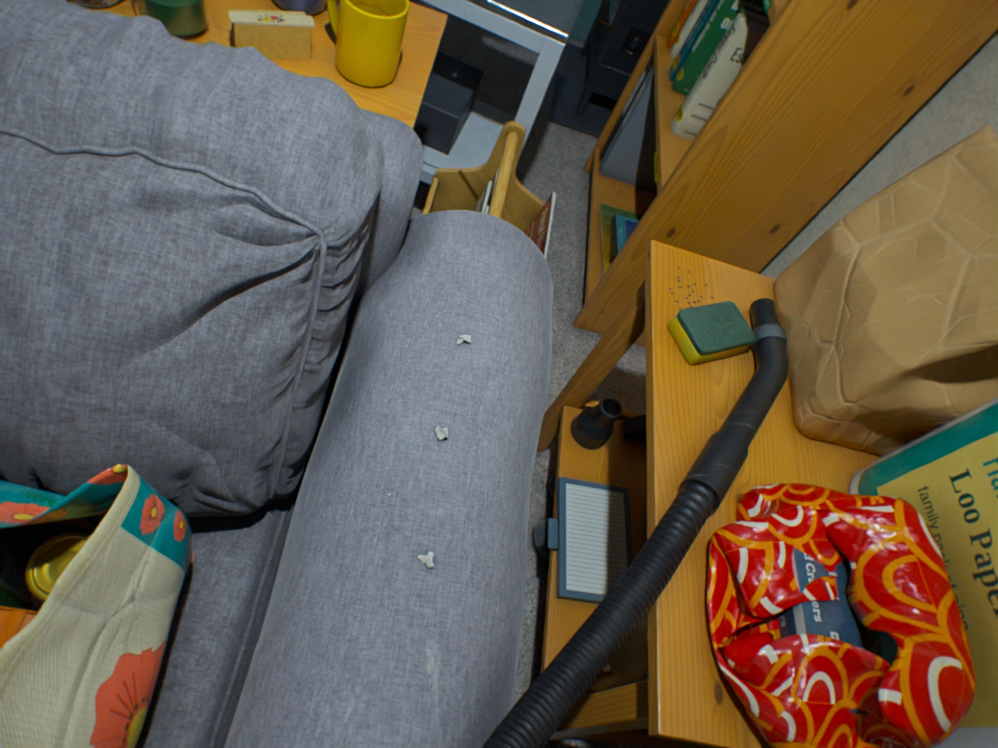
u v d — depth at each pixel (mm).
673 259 901
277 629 557
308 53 805
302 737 479
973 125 928
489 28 1120
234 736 521
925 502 666
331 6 801
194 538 690
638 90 1592
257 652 569
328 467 632
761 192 1176
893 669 529
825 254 827
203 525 699
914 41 931
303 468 706
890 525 614
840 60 965
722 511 710
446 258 741
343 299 606
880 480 725
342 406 677
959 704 530
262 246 529
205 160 529
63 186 502
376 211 678
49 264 505
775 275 1317
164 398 546
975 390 699
